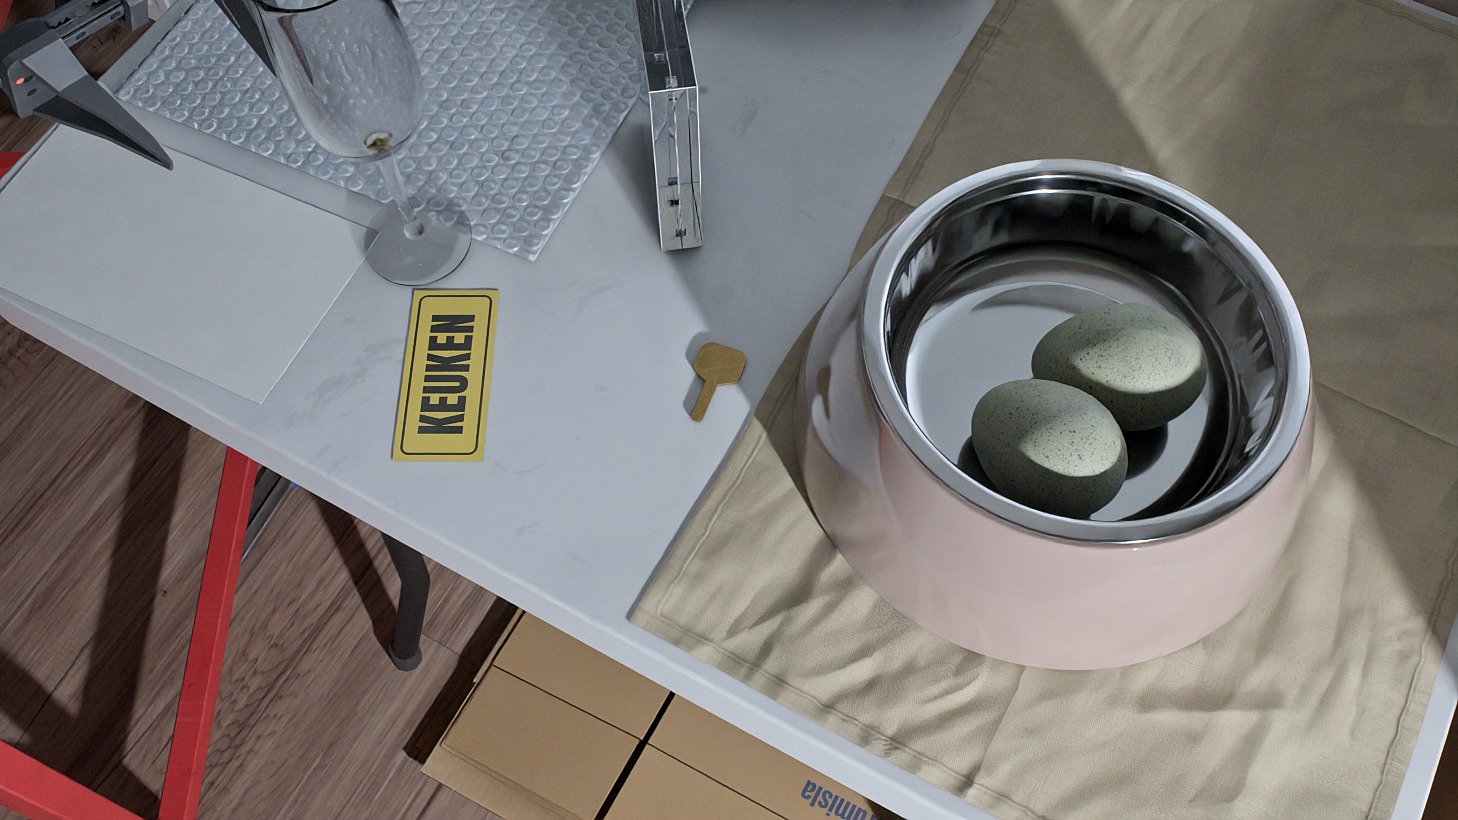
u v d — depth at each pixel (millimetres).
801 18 815
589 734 1278
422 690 1356
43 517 1448
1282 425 583
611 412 688
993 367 667
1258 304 626
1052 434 582
